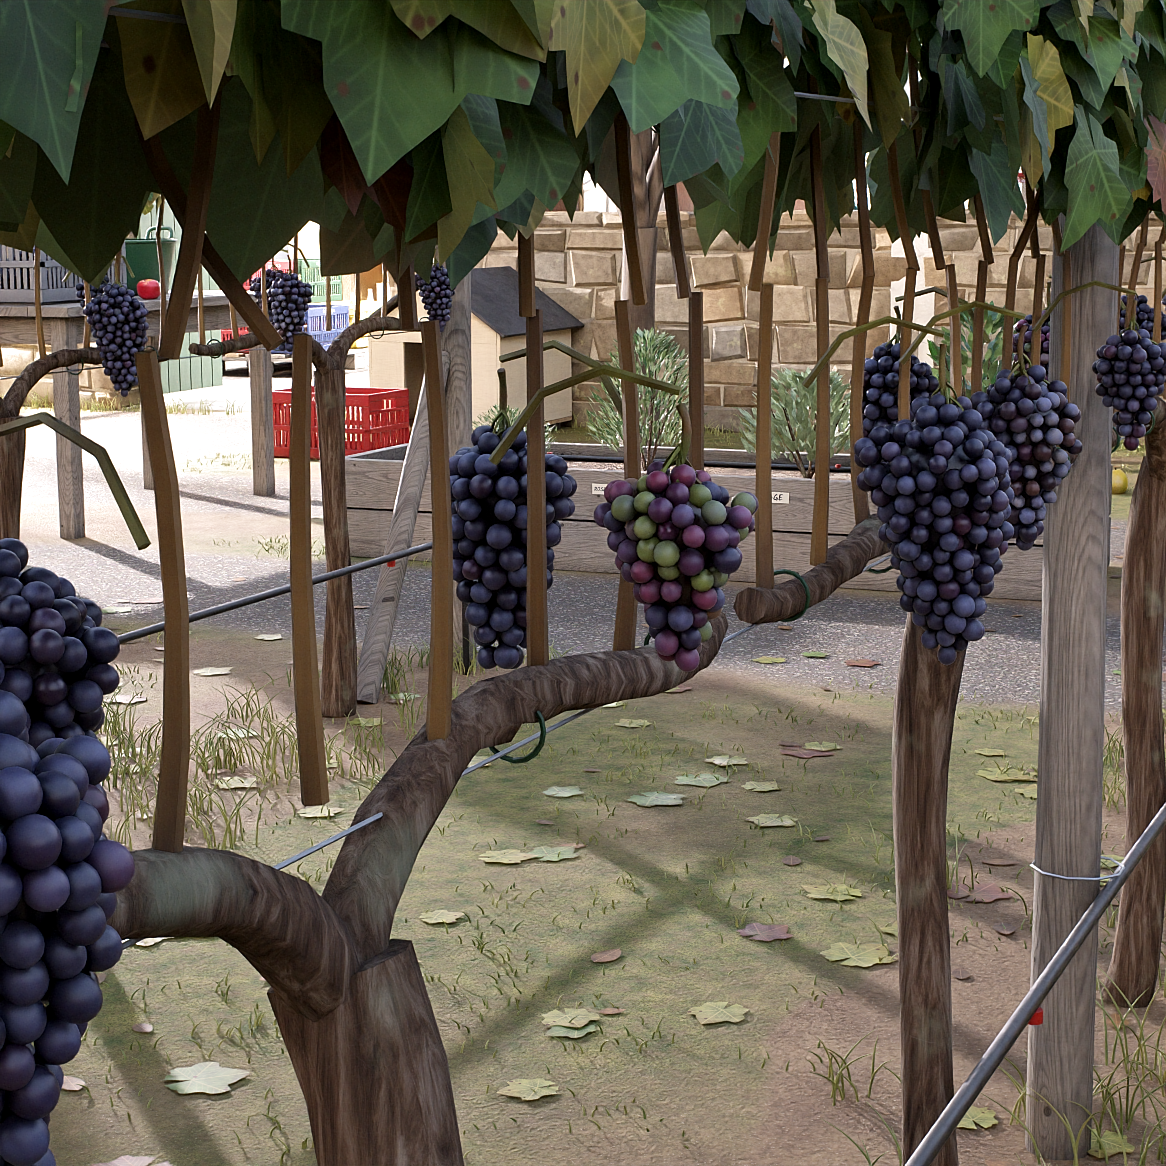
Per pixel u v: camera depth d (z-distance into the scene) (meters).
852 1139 2.593
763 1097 2.716
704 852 3.736
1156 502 2.923
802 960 3.203
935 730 1.977
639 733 4.572
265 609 5.995
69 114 0.624
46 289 7.249
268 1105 2.671
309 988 0.978
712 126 1.126
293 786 4.177
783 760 4.344
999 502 1.532
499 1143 2.589
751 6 1.274
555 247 10.635
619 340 1.269
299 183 1.031
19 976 0.618
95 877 0.620
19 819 0.604
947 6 1.413
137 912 0.847
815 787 4.143
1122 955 3.009
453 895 3.515
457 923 3.379
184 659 0.877
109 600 6.148
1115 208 1.857
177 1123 2.652
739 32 1.146
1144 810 2.985
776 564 6.317
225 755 4.378
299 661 0.980
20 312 7.177
